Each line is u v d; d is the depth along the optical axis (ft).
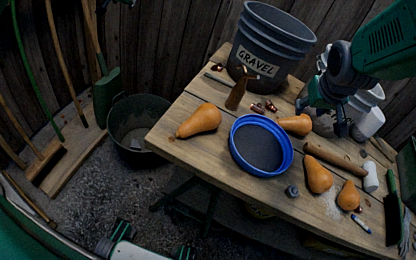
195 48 3.237
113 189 3.658
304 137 1.955
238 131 1.747
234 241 3.641
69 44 3.445
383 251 1.344
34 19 2.294
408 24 0.294
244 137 1.719
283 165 1.624
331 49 0.872
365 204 1.652
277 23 2.087
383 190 1.856
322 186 1.439
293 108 2.192
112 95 3.840
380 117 1.847
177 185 3.038
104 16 3.422
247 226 2.912
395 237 1.338
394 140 2.600
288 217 1.440
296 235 2.985
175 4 2.774
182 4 2.736
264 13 2.020
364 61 0.614
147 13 3.059
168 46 3.417
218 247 3.505
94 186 3.571
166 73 3.901
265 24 1.509
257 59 1.806
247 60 1.882
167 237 3.388
